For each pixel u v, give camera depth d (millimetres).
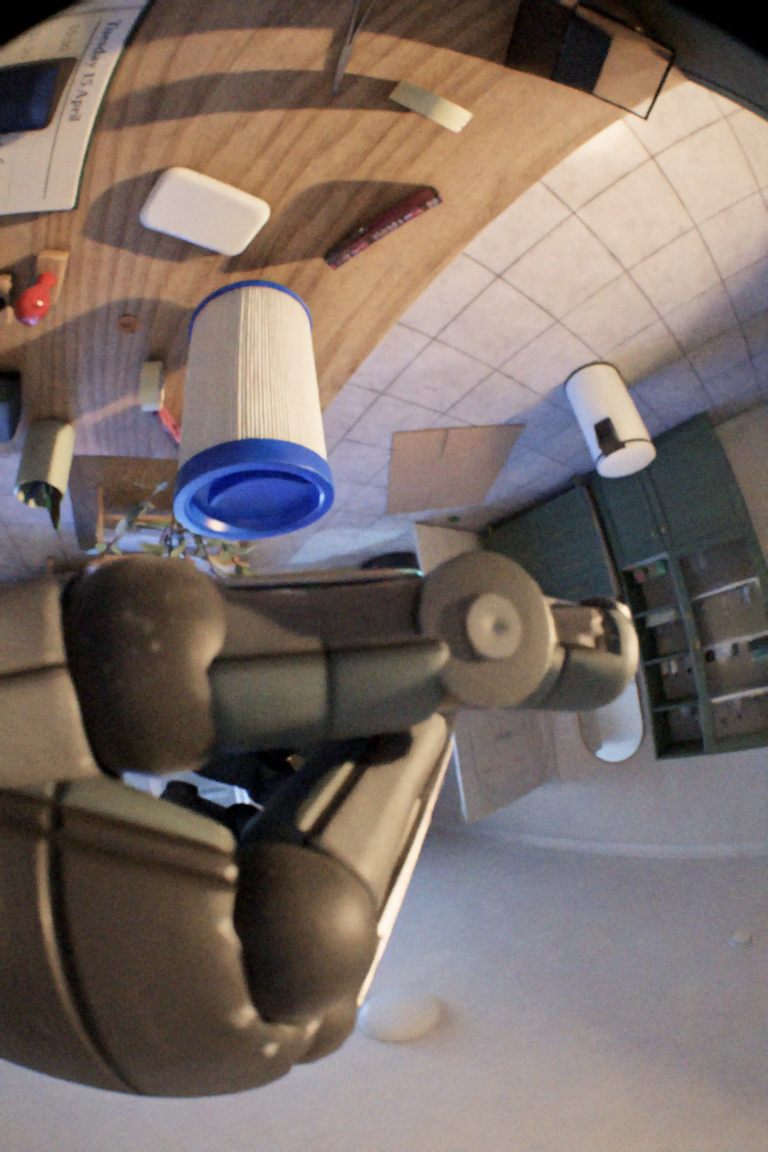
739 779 1746
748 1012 531
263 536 335
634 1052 667
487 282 990
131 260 227
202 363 257
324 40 73
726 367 1286
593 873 2224
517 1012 1147
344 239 266
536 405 1665
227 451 228
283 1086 825
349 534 2864
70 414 379
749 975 711
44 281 187
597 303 1050
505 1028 1062
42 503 404
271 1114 657
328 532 2767
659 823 2177
